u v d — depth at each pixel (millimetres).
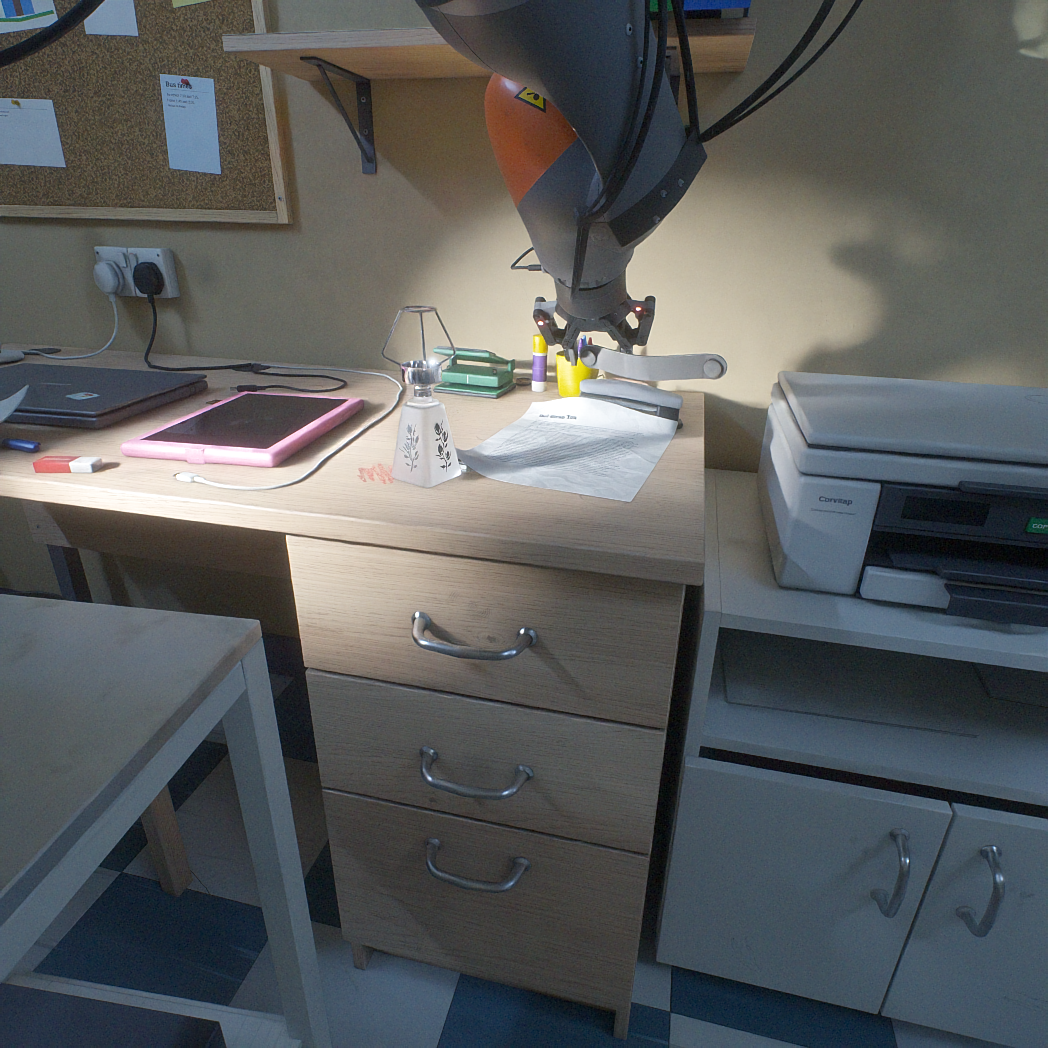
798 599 760
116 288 1254
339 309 1217
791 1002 950
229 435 790
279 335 1264
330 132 1100
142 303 1304
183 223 1220
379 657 709
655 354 1121
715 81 954
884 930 828
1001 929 787
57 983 743
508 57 412
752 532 921
